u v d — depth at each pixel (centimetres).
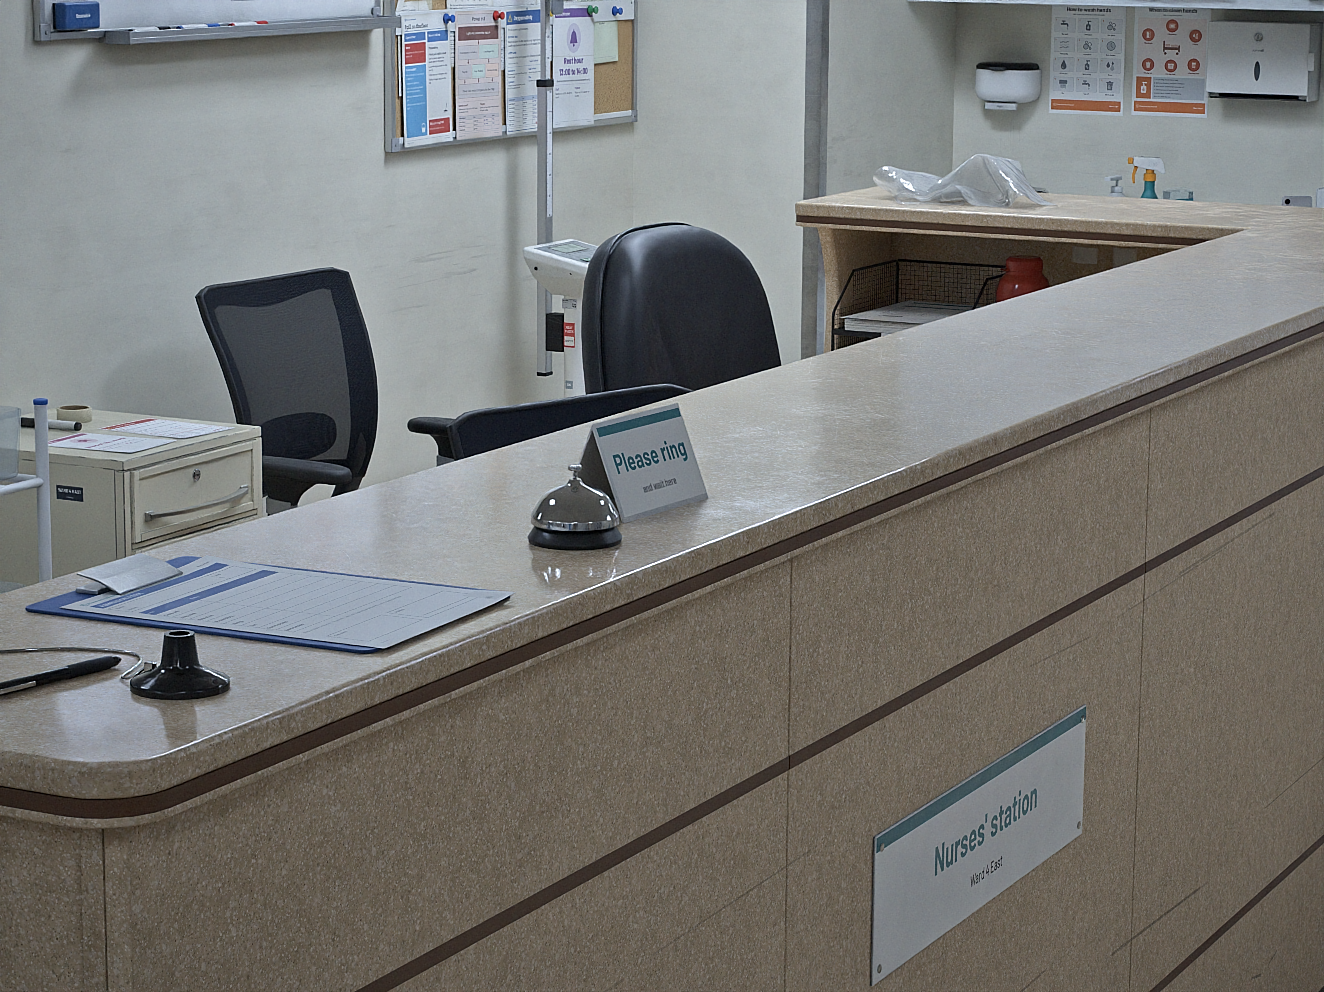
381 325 728.5
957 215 577.8
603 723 270.6
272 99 681.7
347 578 264.2
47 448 531.3
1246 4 801.7
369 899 239.6
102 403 638.8
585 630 262.1
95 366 635.7
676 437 300.8
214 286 636.0
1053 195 609.5
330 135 702.7
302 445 655.6
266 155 681.6
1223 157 846.9
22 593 259.3
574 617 260.0
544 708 261.1
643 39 822.3
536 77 776.3
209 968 221.6
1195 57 845.9
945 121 875.6
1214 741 427.8
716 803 291.6
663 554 276.6
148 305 649.4
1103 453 377.3
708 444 331.8
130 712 222.2
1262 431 434.2
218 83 663.8
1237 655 433.6
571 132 798.7
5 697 226.0
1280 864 462.3
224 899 222.4
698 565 279.4
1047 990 377.3
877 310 607.0
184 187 656.6
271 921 228.0
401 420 739.9
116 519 569.1
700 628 285.5
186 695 225.7
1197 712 419.8
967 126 879.0
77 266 627.6
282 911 229.1
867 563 317.7
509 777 256.9
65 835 214.5
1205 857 429.0
